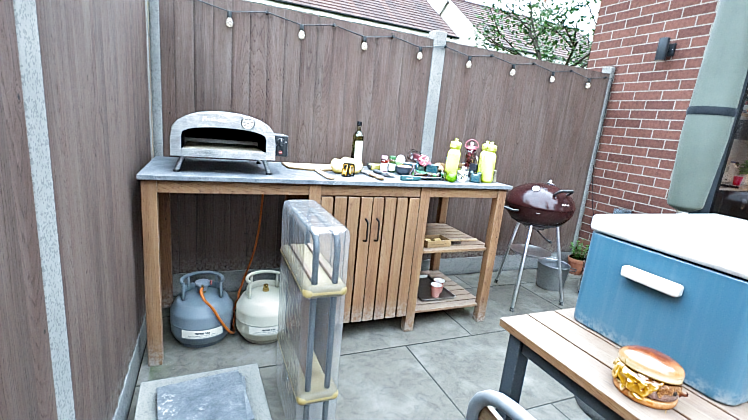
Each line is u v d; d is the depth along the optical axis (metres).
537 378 2.010
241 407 1.439
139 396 1.481
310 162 2.629
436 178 2.268
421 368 2.002
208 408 1.419
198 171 1.804
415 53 2.711
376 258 2.134
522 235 3.522
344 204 1.984
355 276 2.112
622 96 3.390
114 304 1.339
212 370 1.833
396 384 1.860
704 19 2.829
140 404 1.443
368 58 2.599
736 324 0.713
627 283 0.897
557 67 3.215
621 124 3.399
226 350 1.994
